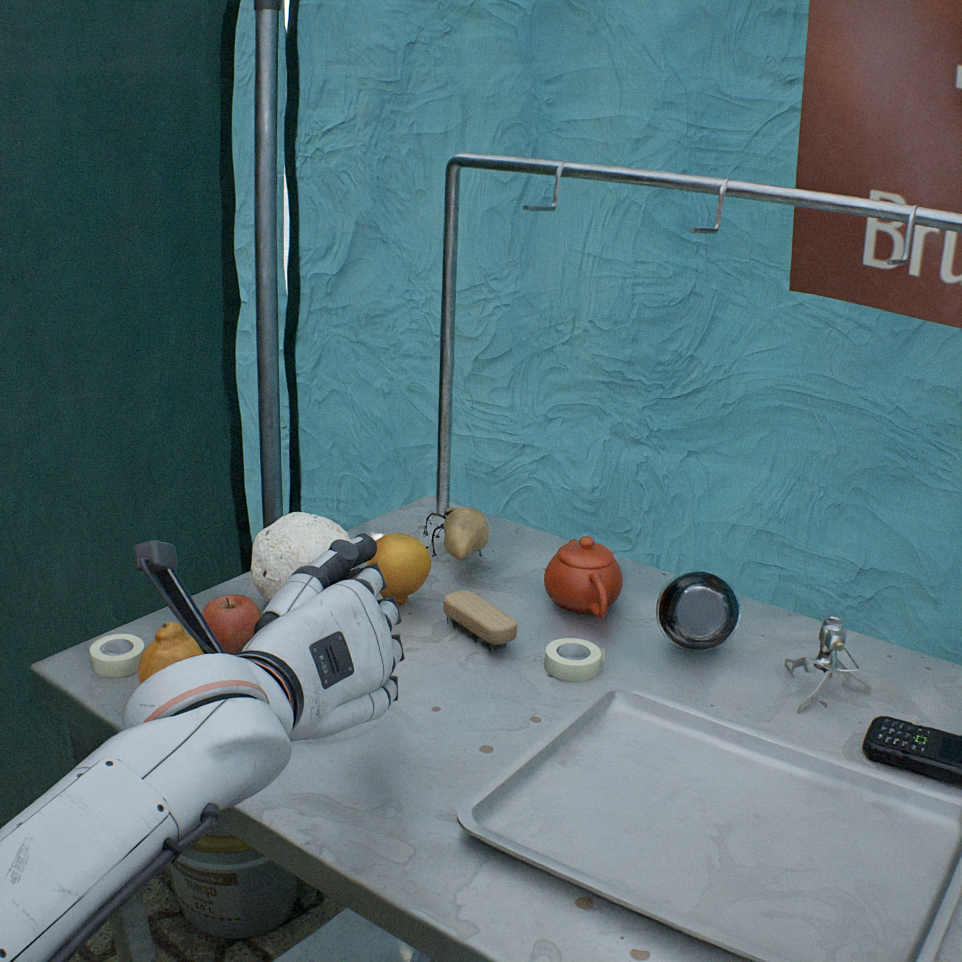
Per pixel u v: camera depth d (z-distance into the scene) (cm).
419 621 113.4
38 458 168.2
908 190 116.4
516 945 69.4
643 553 165.1
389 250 178.5
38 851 45.5
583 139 149.8
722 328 146.1
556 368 165.3
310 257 191.0
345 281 186.6
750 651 109.5
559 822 82.1
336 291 188.5
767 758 90.2
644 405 158.0
